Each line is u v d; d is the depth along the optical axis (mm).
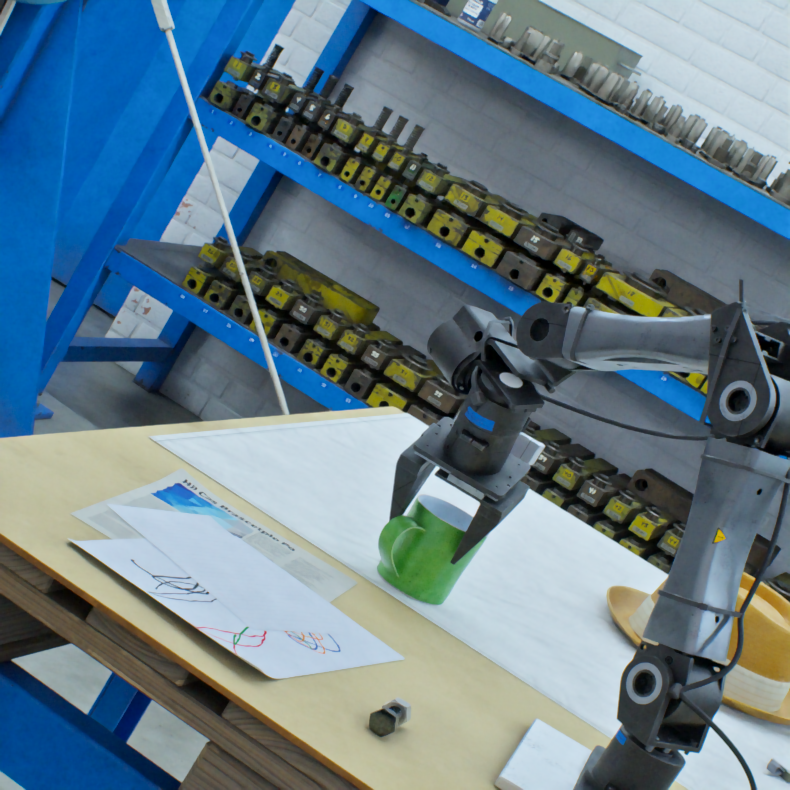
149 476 2046
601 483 4629
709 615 1774
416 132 4797
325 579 2020
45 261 4523
